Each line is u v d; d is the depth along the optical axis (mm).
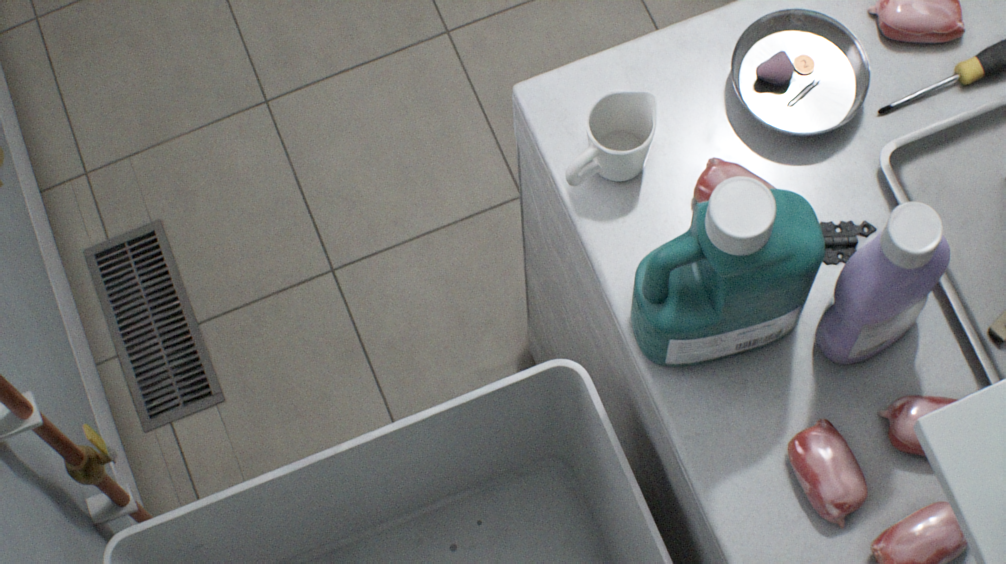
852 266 1552
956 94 1814
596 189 1788
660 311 1611
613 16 2936
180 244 2816
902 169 1783
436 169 2848
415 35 2935
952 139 1789
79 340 2684
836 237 1753
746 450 1688
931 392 1702
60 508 2065
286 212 2829
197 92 2911
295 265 2797
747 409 1703
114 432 2673
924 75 1823
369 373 2731
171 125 2891
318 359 2741
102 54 2943
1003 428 1136
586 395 1839
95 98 2914
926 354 1716
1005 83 1817
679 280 1612
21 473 1920
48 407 2253
